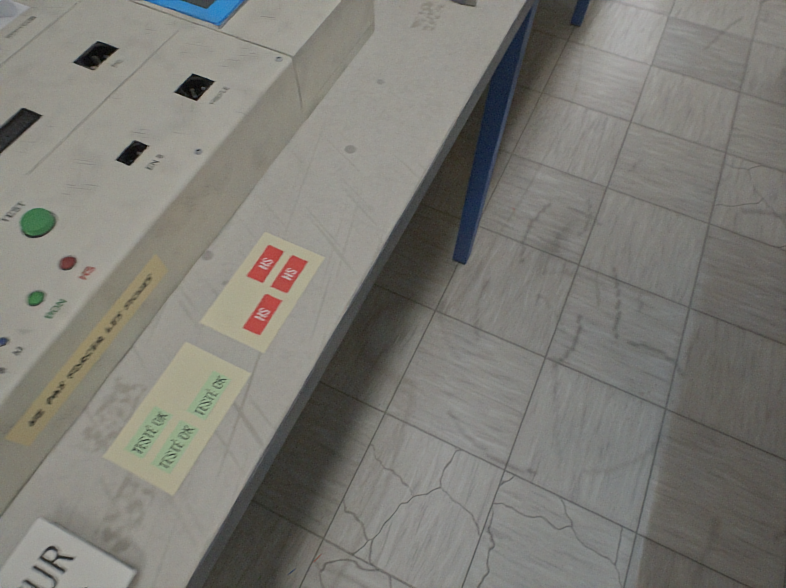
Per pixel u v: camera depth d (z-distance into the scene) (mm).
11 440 287
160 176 340
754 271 1440
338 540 1115
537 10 1965
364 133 449
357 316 1362
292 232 400
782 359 1320
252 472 319
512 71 882
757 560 1106
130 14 417
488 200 1544
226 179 378
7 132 357
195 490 313
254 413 335
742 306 1389
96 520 304
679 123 1699
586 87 1773
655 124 1696
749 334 1351
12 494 305
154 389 340
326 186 421
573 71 1810
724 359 1318
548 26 1922
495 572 1090
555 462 1195
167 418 331
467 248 1364
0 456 285
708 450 1212
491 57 497
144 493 311
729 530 1133
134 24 411
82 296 299
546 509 1148
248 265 385
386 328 1347
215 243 395
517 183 1575
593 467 1191
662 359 1316
